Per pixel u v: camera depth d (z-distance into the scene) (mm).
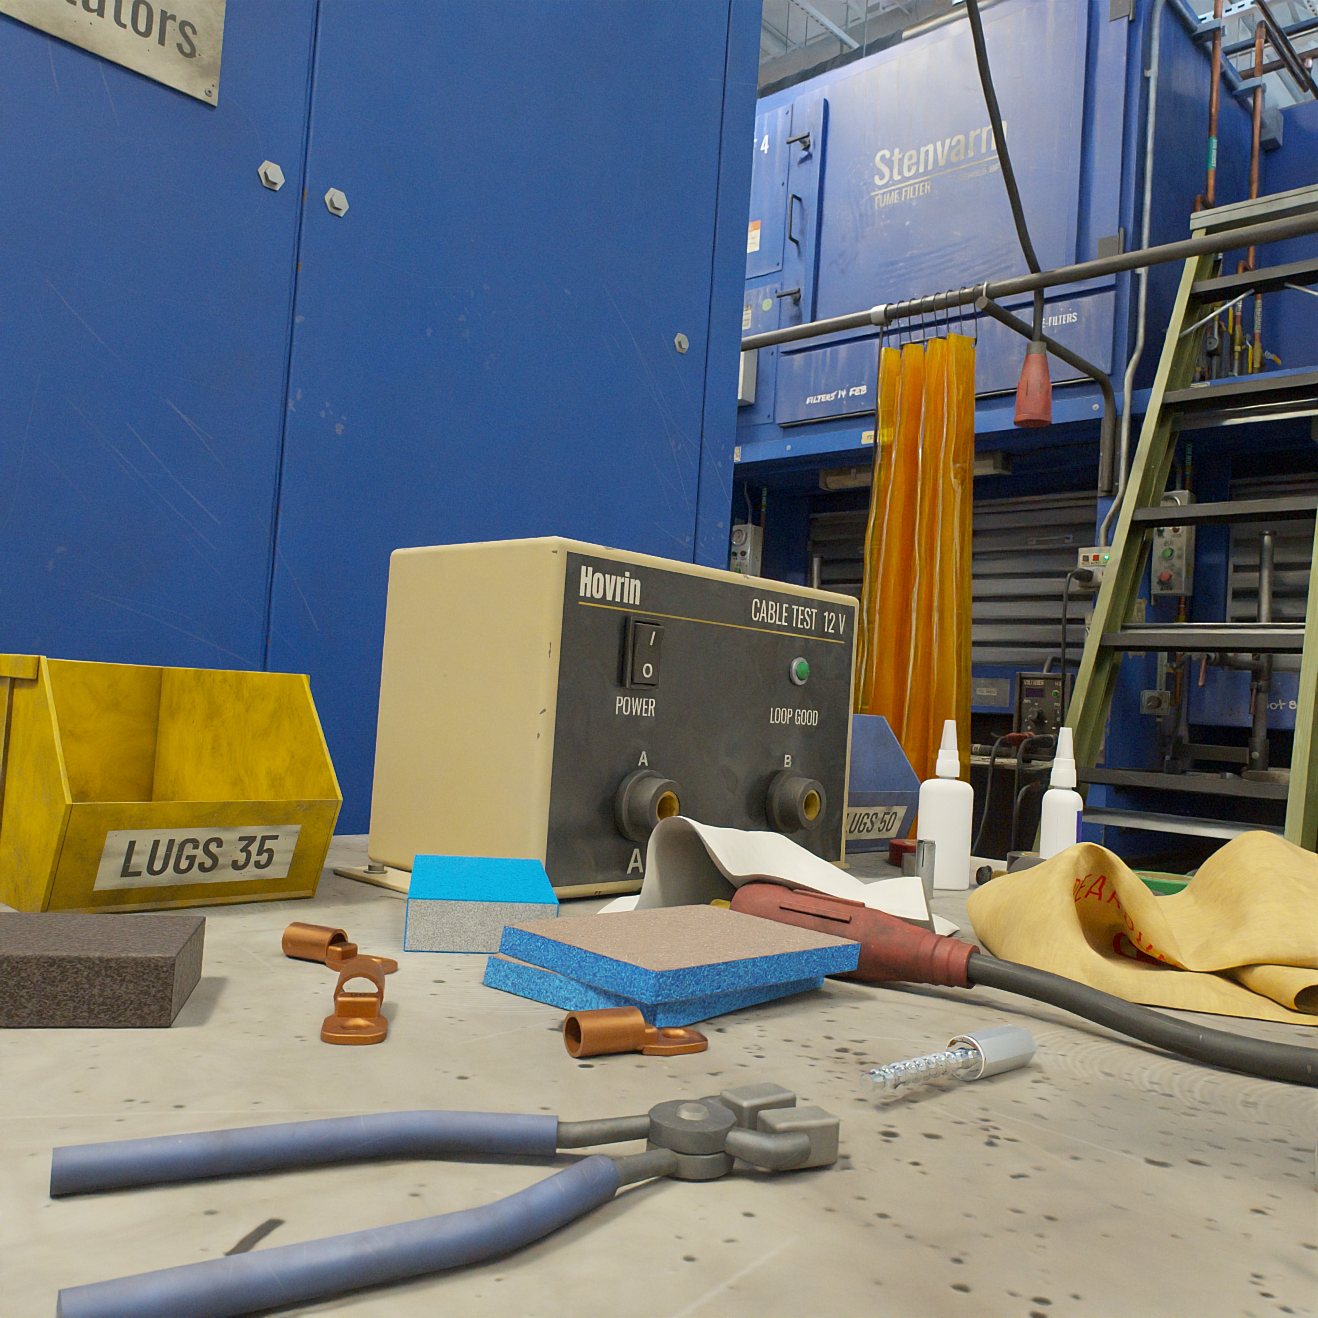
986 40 3268
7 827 580
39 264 814
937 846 842
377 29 1010
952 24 3370
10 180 800
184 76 883
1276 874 580
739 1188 291
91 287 840
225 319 914
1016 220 2342
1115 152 2983
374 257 1011
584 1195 263
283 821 614
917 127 3404
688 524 1316
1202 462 3323
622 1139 300
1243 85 3459
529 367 1142
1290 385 2520
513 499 1130
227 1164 274
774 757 818
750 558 4024
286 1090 340
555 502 1169
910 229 3393
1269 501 2428
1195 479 3326
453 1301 228
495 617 696
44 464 819
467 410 1087
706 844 574
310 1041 388
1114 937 619
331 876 725
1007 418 3151
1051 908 555
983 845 4199
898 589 4005
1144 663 3069
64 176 825
